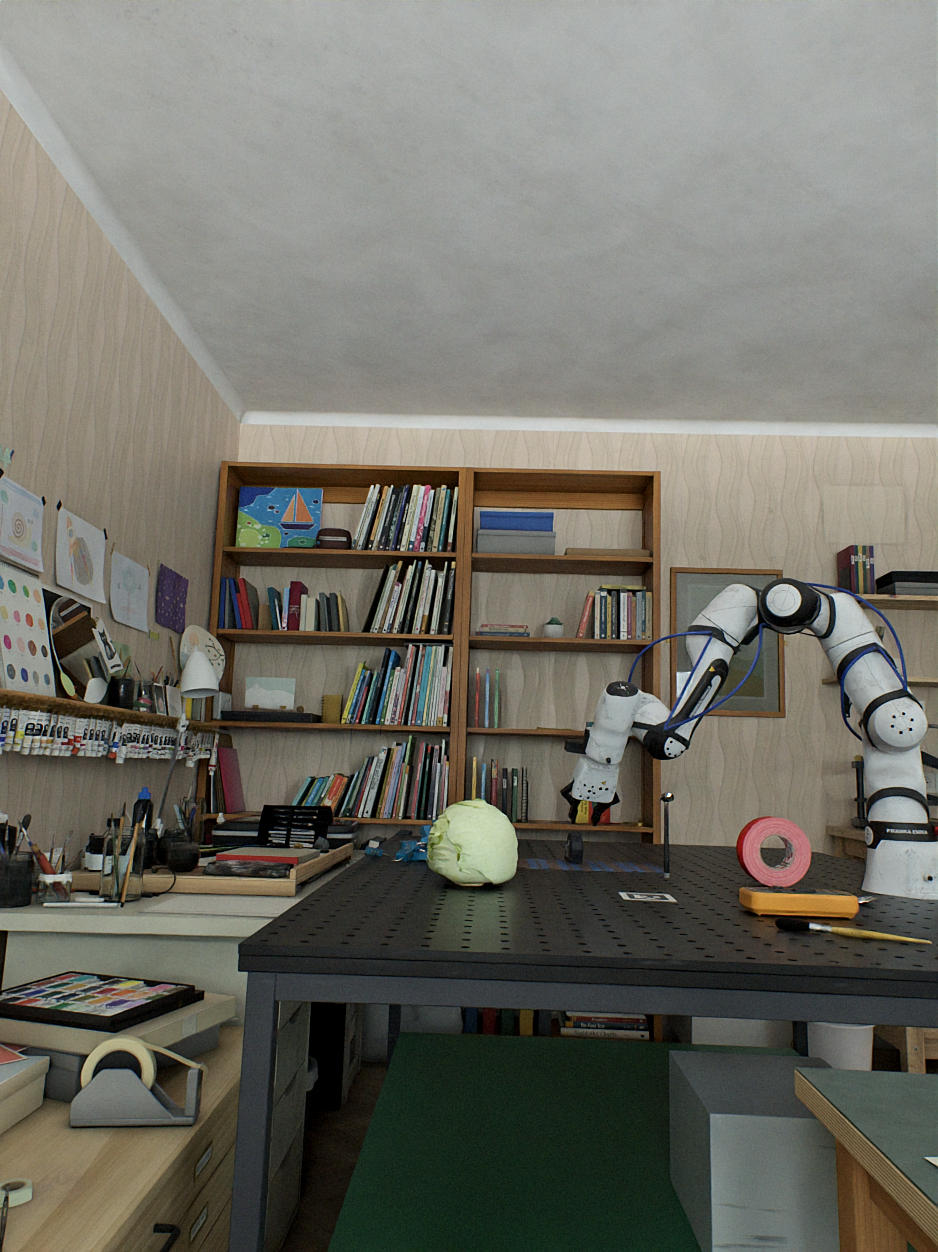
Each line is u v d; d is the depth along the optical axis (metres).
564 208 2.561
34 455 2.303
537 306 3.098
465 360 3.520
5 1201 1.095
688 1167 1.724
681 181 2.434
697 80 2.086
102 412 2.689
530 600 3.984
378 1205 1.737
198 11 1.943
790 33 1.954
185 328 3.321
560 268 2.862
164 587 3.226
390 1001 1.112
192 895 2.129
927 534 3.992
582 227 2.647
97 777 2.720
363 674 3.666
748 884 1.900
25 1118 1.385
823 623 1.935
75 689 2.382
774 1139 1.565
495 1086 2.396
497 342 3.365
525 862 2.178
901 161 2.341
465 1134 2.079
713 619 2.015
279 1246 1.977
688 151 2.318
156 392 3.107
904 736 1.783
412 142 2.314
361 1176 1.855
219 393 3.805
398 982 1.115
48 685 2.246
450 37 1.985
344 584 4.010
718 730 3.886
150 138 2.336
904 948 1.233
